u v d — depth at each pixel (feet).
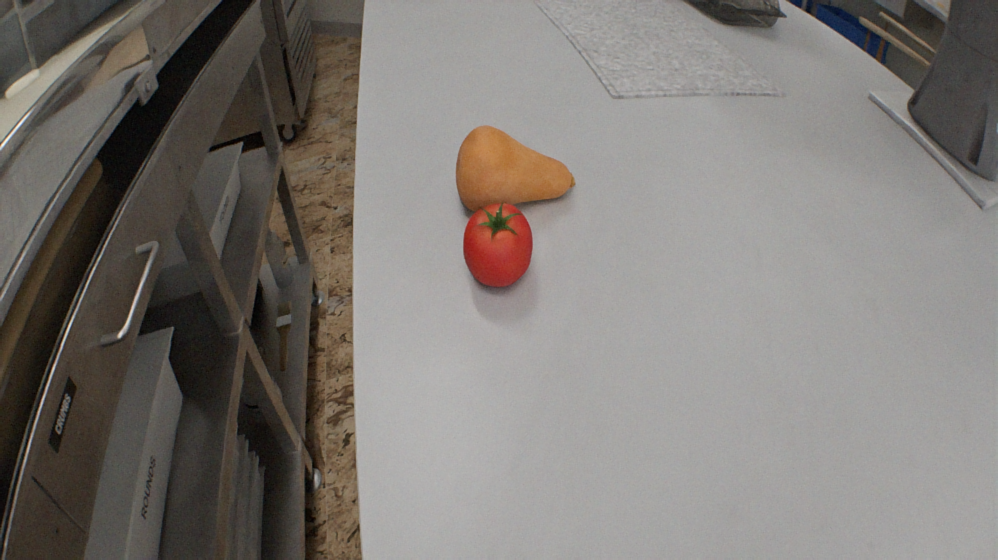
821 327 1.089
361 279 1.240
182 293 2.656
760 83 2.140
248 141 7.665
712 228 1.363
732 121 1.852
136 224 1.387
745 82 2.130
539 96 1.957
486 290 1.206
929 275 1.210
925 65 4.076
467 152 1.277
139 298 1.219
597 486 0.858
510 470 0.886
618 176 1.545
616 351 1.070
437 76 2.131
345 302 4.991
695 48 2.420
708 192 1.490
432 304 1.177
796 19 3.269
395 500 0.844
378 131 1.789
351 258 5.463
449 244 1.326
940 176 1.686
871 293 1.164
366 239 1.350
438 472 0.884
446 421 0.959
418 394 1.003
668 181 1.529
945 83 1.738
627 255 1.285
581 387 1.008
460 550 0.783
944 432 0.826
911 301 1.134
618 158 1.621
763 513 0.789
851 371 0.987
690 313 1.139
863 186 1.560
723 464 0.867
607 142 1.696
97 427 1.003
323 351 4.547
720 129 1.796
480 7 2.916
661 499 0.831
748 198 1.472
